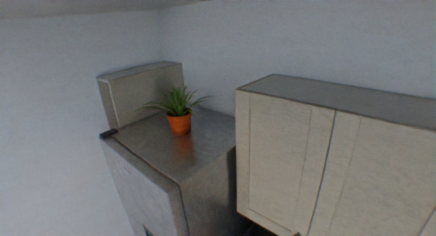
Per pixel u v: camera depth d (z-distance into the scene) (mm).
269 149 867
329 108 642
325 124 664
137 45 1500
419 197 540
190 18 1344
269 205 980
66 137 1272
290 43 974
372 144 587
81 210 1442
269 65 1092
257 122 861
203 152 993
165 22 1524
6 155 1044
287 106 737
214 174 959
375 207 637
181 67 1560
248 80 1215
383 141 557
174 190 786
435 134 468
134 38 1468
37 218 1224
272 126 818
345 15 776
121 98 1266
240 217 1287
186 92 1639
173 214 813
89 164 1427
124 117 1311
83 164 1393
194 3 1277
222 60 1291
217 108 1468
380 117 561
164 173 867
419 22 632
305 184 794
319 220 802
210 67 1379
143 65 1578
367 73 796
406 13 646
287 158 820
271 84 907
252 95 823
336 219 754
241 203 1110
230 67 1269
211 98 1474
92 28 1238
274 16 977
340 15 788
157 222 988
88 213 1489
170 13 1454
